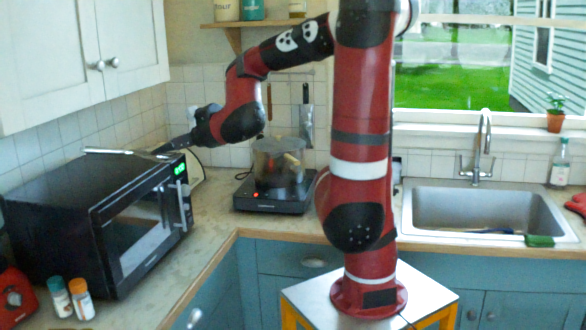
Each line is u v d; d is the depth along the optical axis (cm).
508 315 149.0
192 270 132.5
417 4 81.6
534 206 178.3
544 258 134.9
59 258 115.6
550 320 145.6
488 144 162.2
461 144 190.0
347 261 108.5
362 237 81.6
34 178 137.9
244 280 169.9
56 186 122.7
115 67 126.5
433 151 195.1
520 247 136.4
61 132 149.8
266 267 165.2
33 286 122.8
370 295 105.7
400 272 124.2
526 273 141.2
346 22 71.5
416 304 109.6
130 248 121.4
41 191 119.1
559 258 133.5
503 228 180.6
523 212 181.7
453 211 189.4
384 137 75.5
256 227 159.0
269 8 191.5
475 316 148.0
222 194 189.1
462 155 192.4
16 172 129.9
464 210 188.0
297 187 176.7
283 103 204.5
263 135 211.8
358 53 71.4
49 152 144.4
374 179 77.9
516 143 183.7
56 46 106.1
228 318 158.9
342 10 72.3
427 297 112.1
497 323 150.2
